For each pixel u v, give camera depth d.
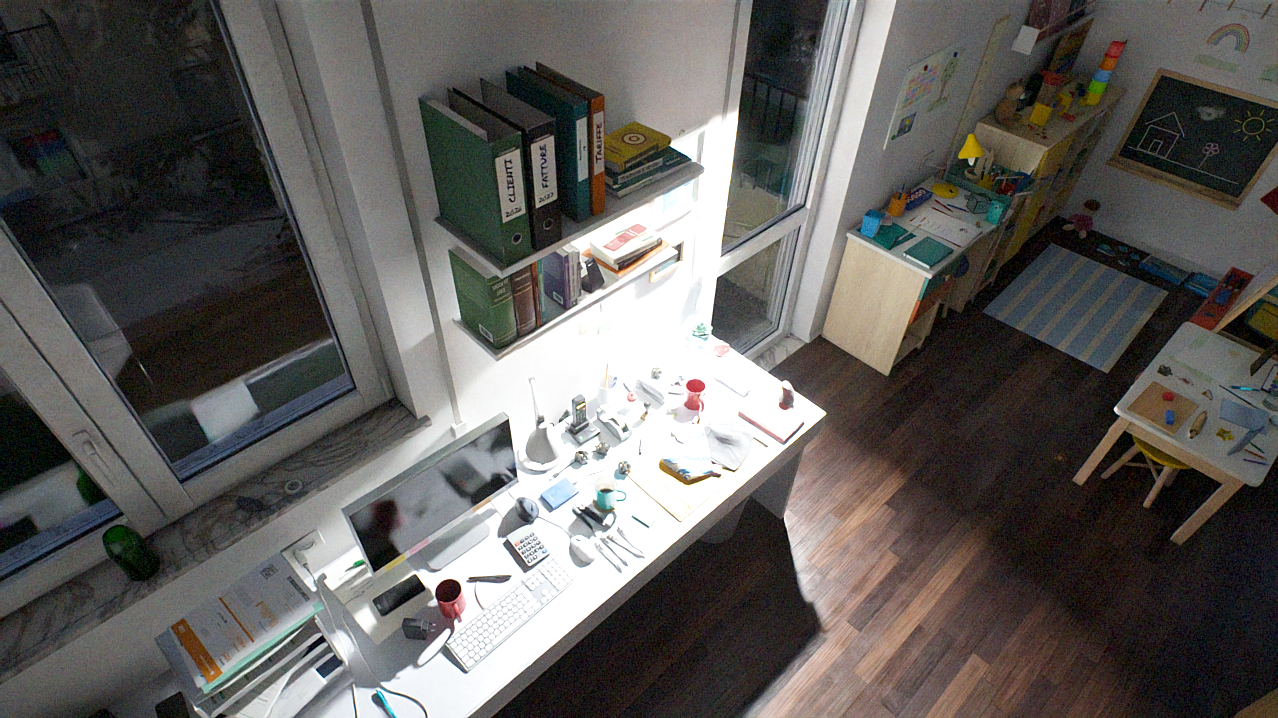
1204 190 4.346
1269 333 4.154
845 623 2.989
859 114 3.235
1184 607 3.039
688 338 3.057
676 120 2.348
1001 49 3.856
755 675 2.840
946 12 3.216
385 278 1.888
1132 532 3.294
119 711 2.017
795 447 2.756
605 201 1.946
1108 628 2.975
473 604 2.240
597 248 2.271
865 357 4.041
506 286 1.914
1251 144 4.127
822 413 2.792
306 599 1.903
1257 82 3.991
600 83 2.039
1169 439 3.019
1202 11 4.020
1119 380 3.969
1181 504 3.400
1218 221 4.428
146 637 1.979
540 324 2.095
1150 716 2.732
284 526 2.113
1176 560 3.194
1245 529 3.305
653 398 2.837
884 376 3.990
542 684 2.815
